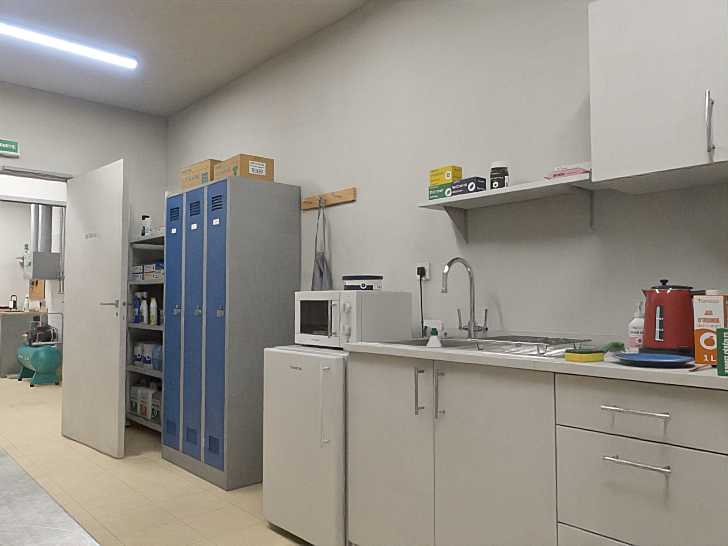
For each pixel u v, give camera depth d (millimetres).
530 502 1682
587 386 1564
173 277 3780
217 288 3320
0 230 8765
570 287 2228
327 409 2335
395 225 2959
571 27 2259
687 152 1626
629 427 1476
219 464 3237
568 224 2242
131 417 4667
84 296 4263
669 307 1711
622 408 1452
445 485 1922
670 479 1399
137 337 4931
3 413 5343
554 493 1626
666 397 1412
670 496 1398
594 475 1541
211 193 3413
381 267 3028
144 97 4660
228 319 3213
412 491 2032
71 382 4378
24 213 8993
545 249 2313
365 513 2211
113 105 4852
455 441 1896
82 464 3690
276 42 3663
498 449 1770
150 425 4370
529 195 2269
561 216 2266
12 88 4357
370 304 2511
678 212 1944
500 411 1769
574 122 2237
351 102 3255
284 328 3466
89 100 4729
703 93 1600
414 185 2868
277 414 2605
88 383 4158
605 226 2132
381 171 3051
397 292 2629
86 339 4210
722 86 1565
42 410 5486
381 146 3057
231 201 3252
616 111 1782
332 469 2299
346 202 3261
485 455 1806
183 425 3598
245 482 3248
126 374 4773
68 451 4006
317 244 3452
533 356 1755
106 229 4035
